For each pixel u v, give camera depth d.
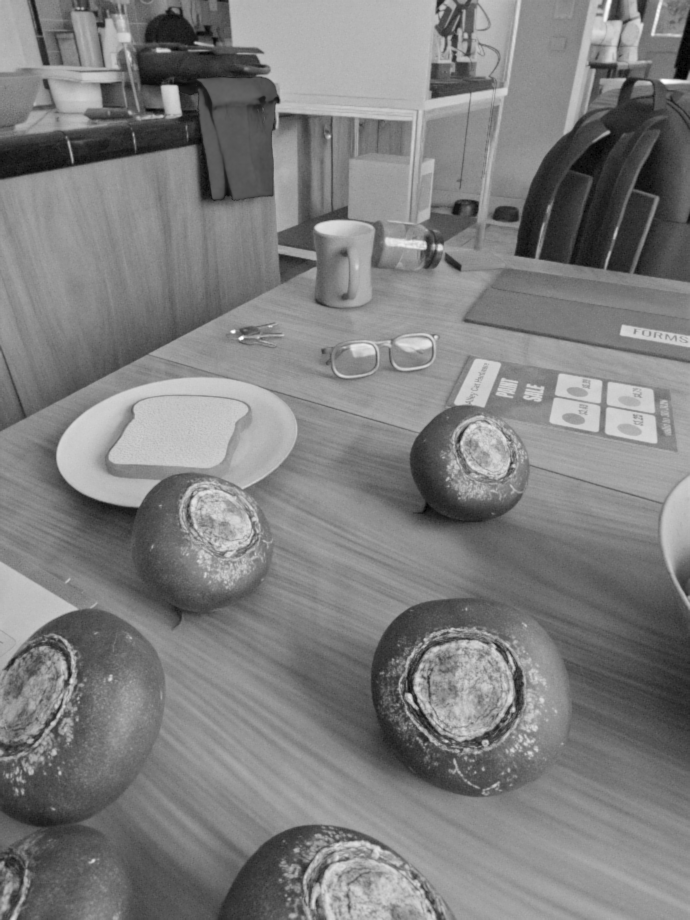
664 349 0.684
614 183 0.905
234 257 1.451
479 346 0.698
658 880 0.253
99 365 1.177
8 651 0.340
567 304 0.800
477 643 0.267
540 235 1.079
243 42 2.463
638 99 0.953
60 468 0.457
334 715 0.313
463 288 0.864
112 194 1.090
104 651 0.258
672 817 0.273
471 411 0.431
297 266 3.336
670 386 0.621
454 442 0.409
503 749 0.251
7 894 0.190
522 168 4.194
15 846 0.213
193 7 3.104
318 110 2.464
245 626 0.360
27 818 0.238
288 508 0.452
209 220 1.336
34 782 0.234
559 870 0.255
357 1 2.166
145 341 1.269
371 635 0.356
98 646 0.261
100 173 1.055
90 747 0.236
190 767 0.290
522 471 0.422
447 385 0.618
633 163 0.884
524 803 0.278
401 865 0.218
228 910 0.191
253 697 0.321
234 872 0.253
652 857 0.260
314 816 0.272
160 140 1.135
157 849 0.260
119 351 1.212
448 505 0.409
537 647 0.267
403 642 0.277
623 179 0.893
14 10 2.355
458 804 0.277
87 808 0.240
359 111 2.387
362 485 0.476
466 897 0.247
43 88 2.544
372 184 3.148
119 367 1.225
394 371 0.643
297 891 0.189
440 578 0.394
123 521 0.438
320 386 0.613
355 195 3.228
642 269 0.963
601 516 0.448
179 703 0.318
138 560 0.331
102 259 1.111
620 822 0.271
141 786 0.282
